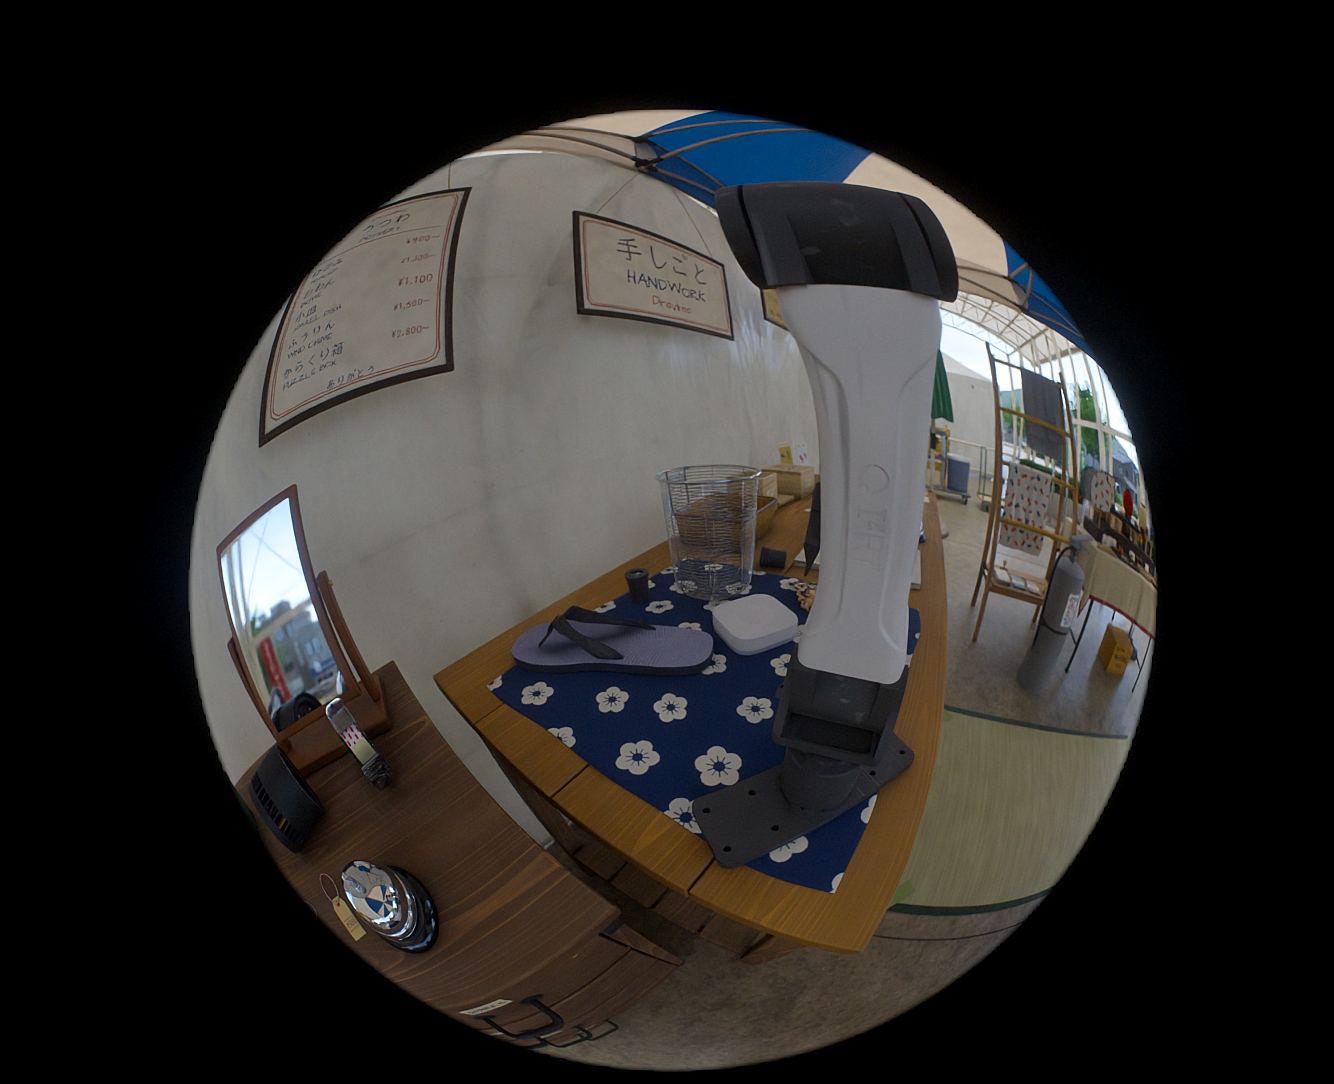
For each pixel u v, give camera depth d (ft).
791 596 1.861
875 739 0.703
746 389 3.994
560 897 0.506
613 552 2.988
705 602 1.893
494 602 2.198
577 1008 0.527
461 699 1.344
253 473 0.632
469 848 0.585
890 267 0.235
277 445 0.754
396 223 0.461
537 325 2.014
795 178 2.159
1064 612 2.639
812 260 0.281
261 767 0.322
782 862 0.700
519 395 2.103
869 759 0.662
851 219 0.191
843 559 0.512
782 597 1.861
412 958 0.222
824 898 0.577
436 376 1.492
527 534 2.287
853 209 0.176
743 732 1.124
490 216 1.057
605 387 2.504
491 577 2.180
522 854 0.594
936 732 0.947
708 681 1.366
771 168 1.933
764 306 3.537
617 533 2.970
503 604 2.255
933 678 1.172
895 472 0.391
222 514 0.489
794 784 0.774
